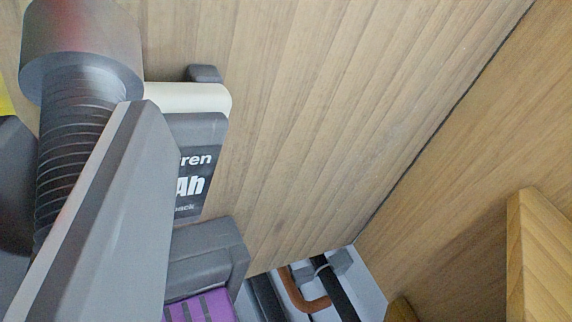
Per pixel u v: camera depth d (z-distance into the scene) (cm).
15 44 15.8
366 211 48.0
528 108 30.5
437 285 42.3
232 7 18.7
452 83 33.1
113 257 5.8
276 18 20.3
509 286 25.0
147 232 7.1
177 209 22.1
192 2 17.6
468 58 31.1
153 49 18.6
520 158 31.7
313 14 21.1
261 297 88.4
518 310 22.9
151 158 7.7
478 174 35.5
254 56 21.6
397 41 25.8
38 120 18.9
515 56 30.8
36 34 8.8
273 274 90.9
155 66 19.4
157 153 8.0
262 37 20.8
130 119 7.8
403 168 42.6
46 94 8.9
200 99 18.2
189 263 29.7
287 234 43.0
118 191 6.3
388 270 49.4
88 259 5.3
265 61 22.2
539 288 23.8
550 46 28.4
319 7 20.9
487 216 35.4
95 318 5.1
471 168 36.0
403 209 45.1
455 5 25.5
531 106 30.3
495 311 36.2
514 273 25.3
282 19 20.5
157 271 7.4
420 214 42.8
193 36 19.0
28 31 9.0
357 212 47.0
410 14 24.3
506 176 33.1
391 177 43.1
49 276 5.1
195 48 19.6
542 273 24.7
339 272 60.3
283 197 35.9
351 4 21.7
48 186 7.9
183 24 18.3
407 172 43.5
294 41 22.0
